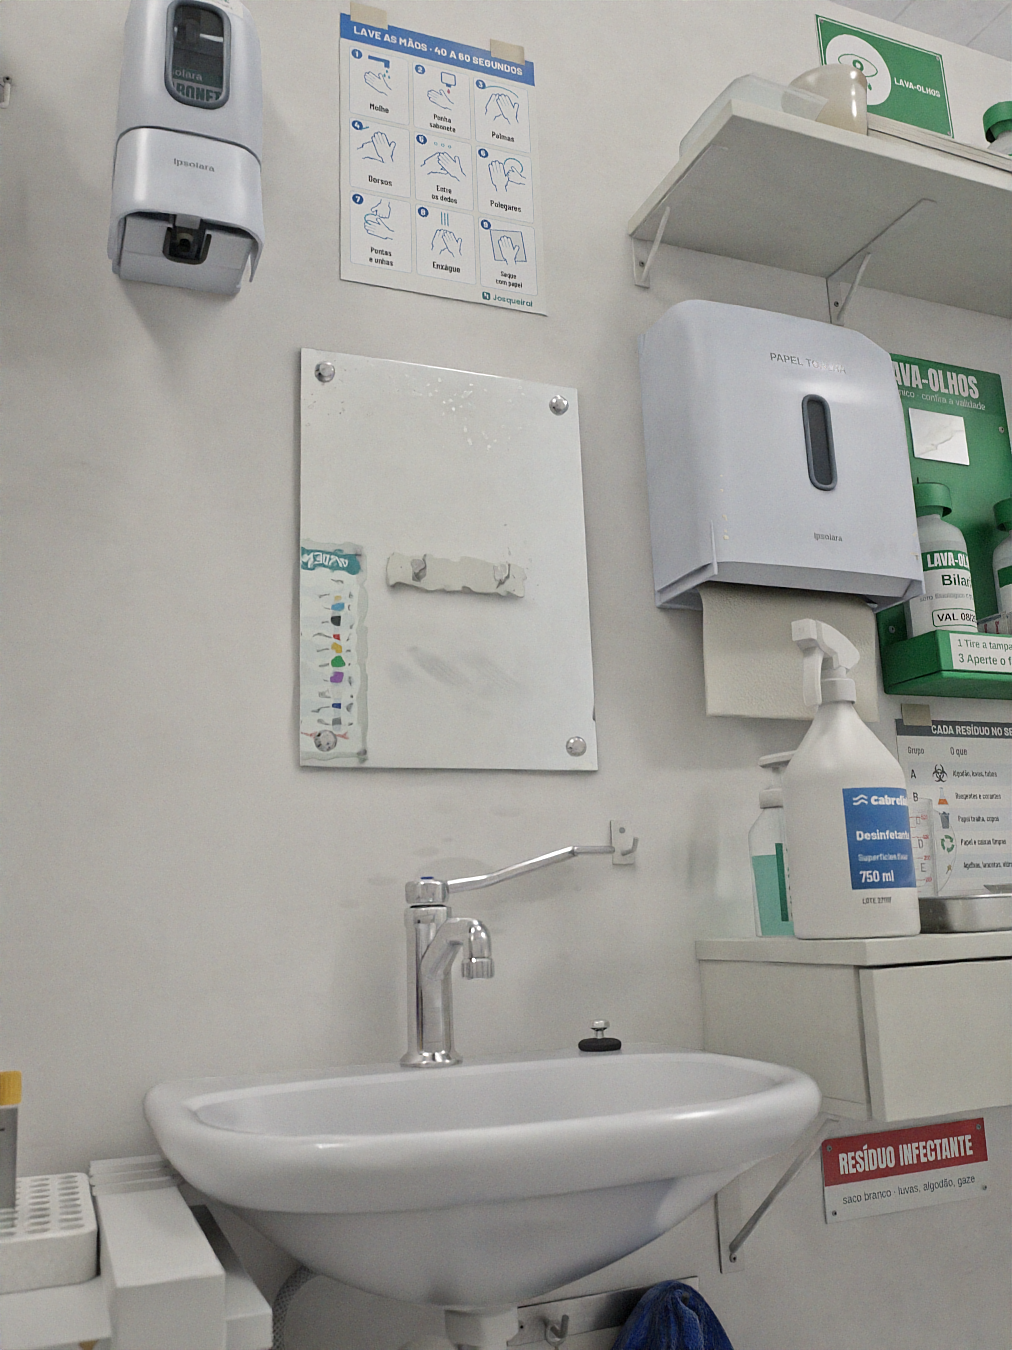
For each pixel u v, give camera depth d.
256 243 0.954
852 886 0.873
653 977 1.026
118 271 0.970
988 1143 1.124
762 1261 1.007
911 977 0.841
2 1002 0.828
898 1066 0.821
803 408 1.072
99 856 0.874
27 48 0.989
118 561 0.926
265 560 0.973
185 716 0.920
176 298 0.992
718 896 1.068
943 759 1.201
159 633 0.926
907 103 1.399
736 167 1.086
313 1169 0.592
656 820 1.060
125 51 0.922
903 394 1.282
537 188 1.160
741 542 1.021
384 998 0.932
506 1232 0.654
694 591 1.080
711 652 1.064
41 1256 0.623
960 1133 1.111
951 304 1.350
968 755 1.215
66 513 0.919
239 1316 0.570
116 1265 0.556
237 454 0.983
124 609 0.920
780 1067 0.804
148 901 0.880
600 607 1.086
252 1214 0.640
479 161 1.141
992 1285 1.091
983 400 1.328
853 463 1.084
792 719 1.141
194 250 0.962
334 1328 0.865
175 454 0.963
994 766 1.226
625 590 1.100
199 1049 0.872
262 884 0.915
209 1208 0.850
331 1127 0.811
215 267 0.964
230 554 0.962
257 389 1.002
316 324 1.037
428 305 1.085
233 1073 0.877
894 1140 1.081
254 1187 0.604
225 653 0.943
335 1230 0.632
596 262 1.170
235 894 0.906
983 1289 1.086
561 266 1.153
